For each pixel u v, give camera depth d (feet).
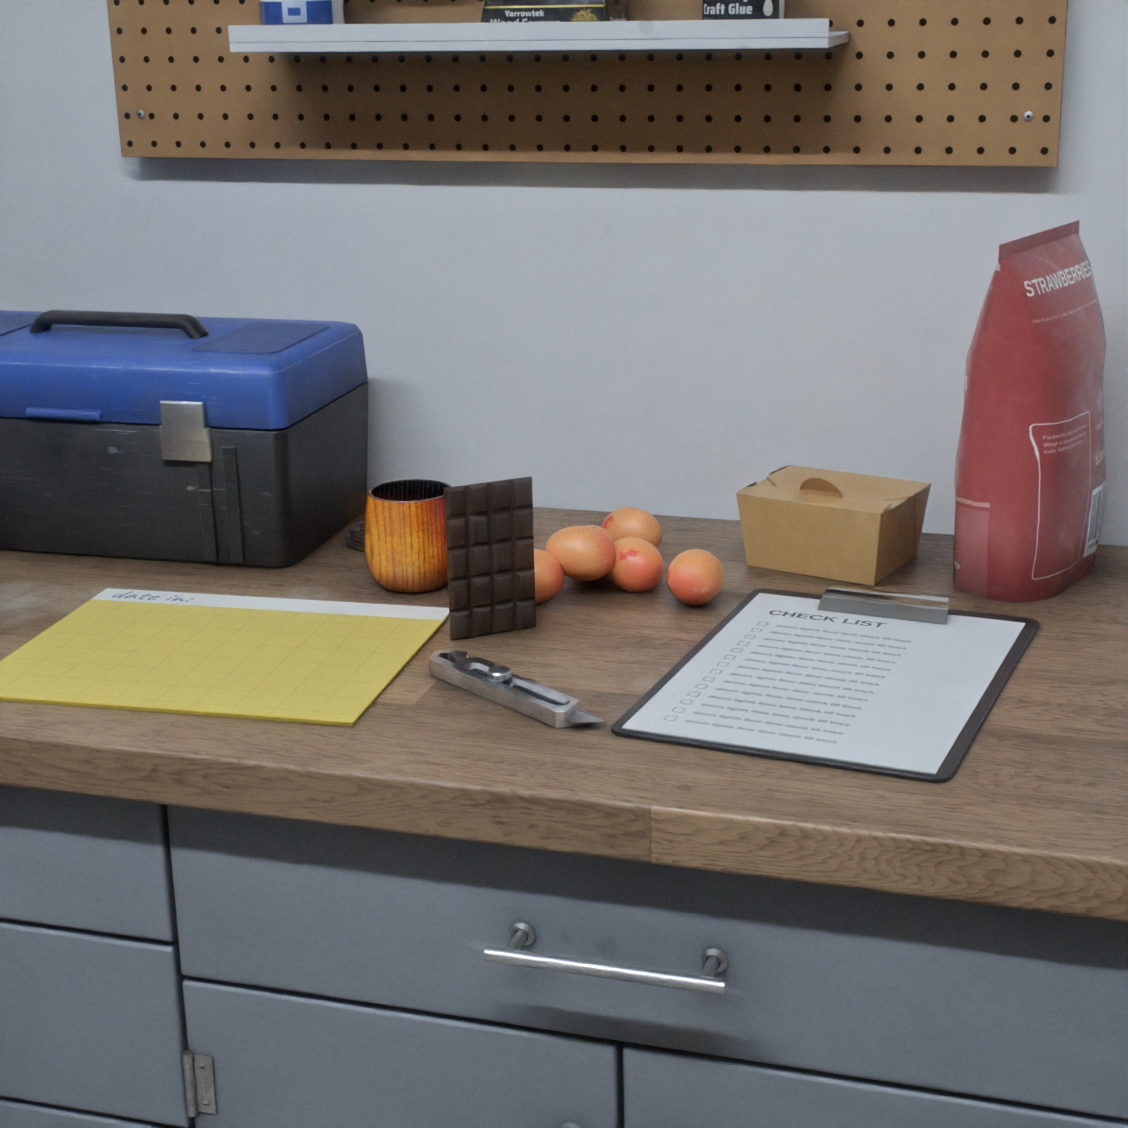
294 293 5.999
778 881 3.869
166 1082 4.516
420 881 4.131
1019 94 5.086
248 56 5.715
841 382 5.553
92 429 5.352
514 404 5.885
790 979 3.927
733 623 4.795
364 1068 4.327
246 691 4.435
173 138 5.869
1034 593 4.944
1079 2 5.057
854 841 3.704
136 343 5.471
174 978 4.418
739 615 4.852
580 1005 4.102
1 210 6.228
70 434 5.377
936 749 4.018
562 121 5.483
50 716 4.345
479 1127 4.279
